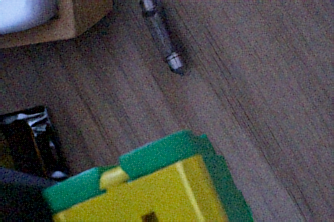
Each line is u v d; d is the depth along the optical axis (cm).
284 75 15.6
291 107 15.7
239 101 16.8
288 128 15.9
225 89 17.0
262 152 16.7
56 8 15.9
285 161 16.2
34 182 5.3
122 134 20.3
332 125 15.0
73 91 21.5
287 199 16.4
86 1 16.4
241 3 16.0
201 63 17.4
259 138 16.6
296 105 15.6
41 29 16.5
